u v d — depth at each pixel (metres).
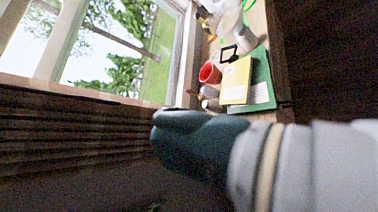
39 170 0.197
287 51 0.790
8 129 0.189
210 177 0.060
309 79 0.662
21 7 0.263
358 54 0.519
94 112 0.261
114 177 0.338
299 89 0.696
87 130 0.255
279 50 0.764
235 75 0.348
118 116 0.298
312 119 0.623
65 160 0.226
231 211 0.727
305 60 0.693
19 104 0.194
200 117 0.071
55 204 0.258
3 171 0.175
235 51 0.387
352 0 0.558
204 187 0.586
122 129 0.297
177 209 0.468
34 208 0.239
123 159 0.285
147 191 0.397
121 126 0.289
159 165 0.436
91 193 0.301
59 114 0.219
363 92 0.491
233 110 0.356
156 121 0.088
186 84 0.565
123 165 0.285
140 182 0.385
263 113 0.300
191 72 0.599
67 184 0.274
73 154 0.227
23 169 0.188
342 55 0.563
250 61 0.313
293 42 0.766
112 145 0.279
